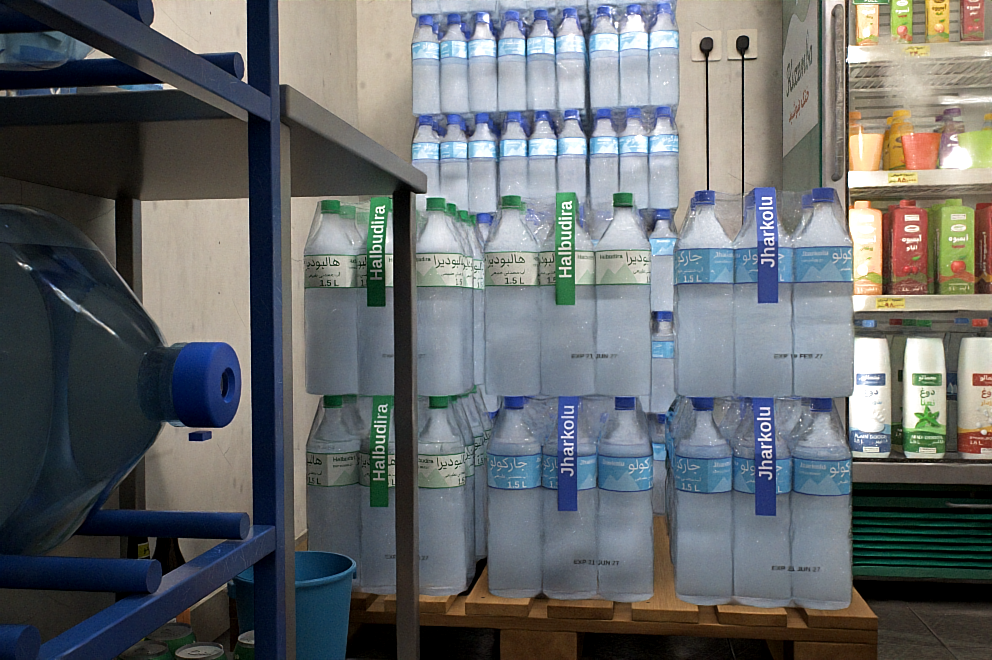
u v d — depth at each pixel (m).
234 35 2.041
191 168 1.193
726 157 2.799
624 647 1.846
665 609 1.464
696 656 1.796
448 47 2.165
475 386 1.852
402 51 2.930
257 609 0.846
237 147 1.043
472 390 1.846
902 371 2.221
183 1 1.810
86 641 0.550
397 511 1.443
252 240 0.840
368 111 2.949
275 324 0.842
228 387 0.715
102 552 1.525
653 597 1.524
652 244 2.118
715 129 2.802
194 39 1.854
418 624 1.462
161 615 0.637
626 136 2.118
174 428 1.766
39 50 1.195
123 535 0.794
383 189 1.412
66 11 0.533
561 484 1.499
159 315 1.712
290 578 0.919
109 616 0.591
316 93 2.570
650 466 1.508
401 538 1.443
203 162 1.146
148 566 0.629
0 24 0.636
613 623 1.475
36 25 0.634
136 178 1.277
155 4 1.703
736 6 2.787
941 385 2.161
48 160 1.122
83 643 0.547
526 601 1.508
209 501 1.910
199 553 1.865
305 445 2.470
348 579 1.354
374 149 1.168
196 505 1.853
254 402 0.842
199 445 1.867
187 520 0.781
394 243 1.435
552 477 1.512
